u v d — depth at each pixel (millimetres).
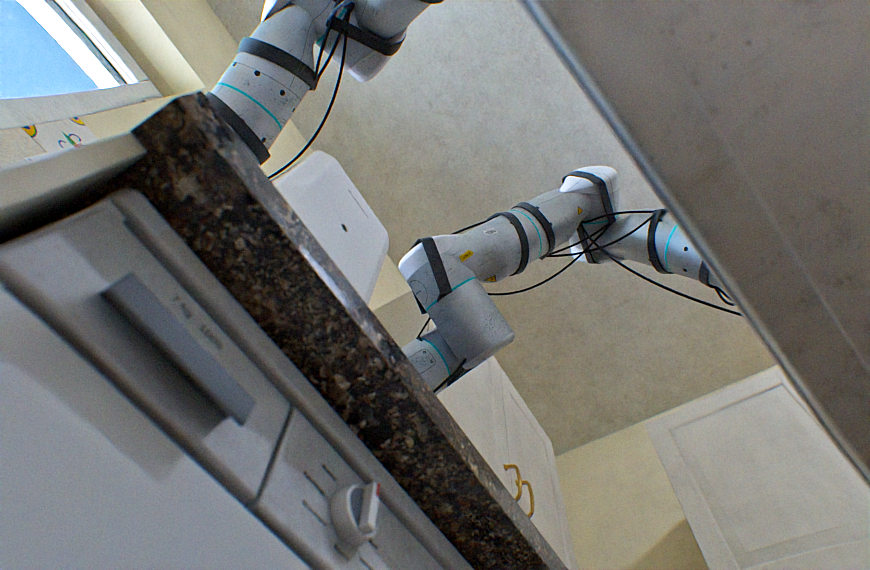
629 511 2489
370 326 454
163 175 380
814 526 1495
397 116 2186
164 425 307
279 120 748
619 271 2488
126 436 280
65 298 283
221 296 396
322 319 432
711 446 1869
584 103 2155
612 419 2886
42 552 227
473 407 1500
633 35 247
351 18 761
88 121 1154
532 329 2638
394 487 485
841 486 1542
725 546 1572
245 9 2019
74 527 239
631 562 2285
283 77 732
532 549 553
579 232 1027
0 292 260
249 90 710
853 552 1412
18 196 266
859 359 326
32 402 248
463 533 543
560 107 2163
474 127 2202
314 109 2179
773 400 1884
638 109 262
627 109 262
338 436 446
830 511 1505
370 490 416
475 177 2295
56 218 396
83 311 289
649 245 918
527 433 1894
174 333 305
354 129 2213
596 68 253
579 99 2148
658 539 2304
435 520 535
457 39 2056
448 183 2309
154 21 1609
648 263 952
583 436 2943
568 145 2230
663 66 253
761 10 275
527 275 2504
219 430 335
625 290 2533
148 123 364
